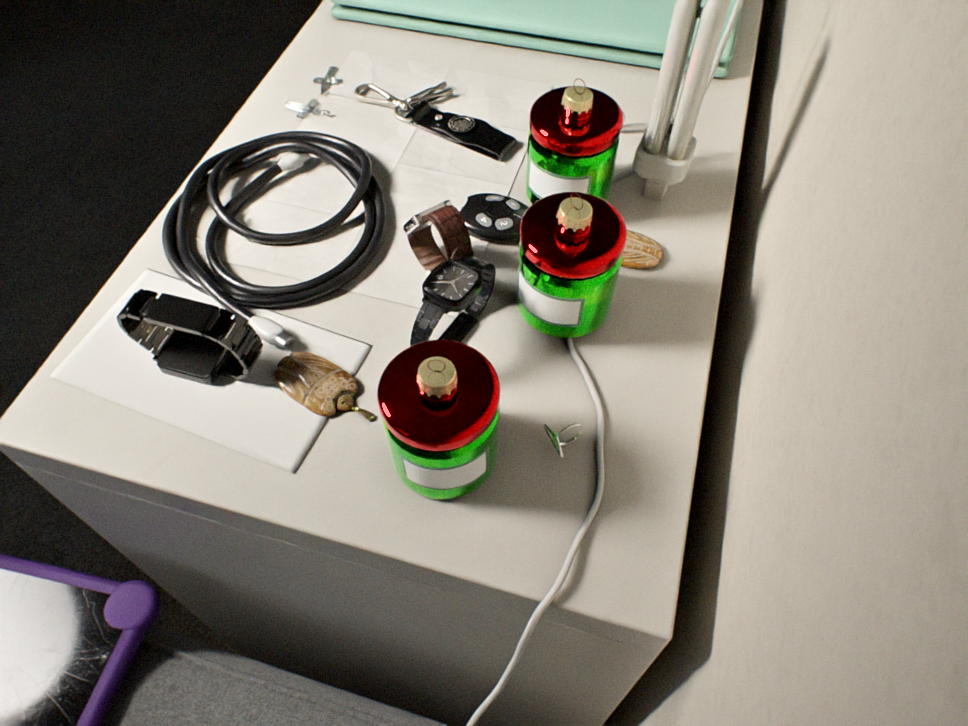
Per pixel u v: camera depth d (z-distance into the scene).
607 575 0.364
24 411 0.425
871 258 0.260
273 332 0.440
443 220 0.419
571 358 0.440
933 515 0.172
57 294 1.490
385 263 0.486
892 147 0.267
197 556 0.499
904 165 0.249
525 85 0.595
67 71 1.932
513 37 0.620
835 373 0.269
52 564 1.166
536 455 0.403
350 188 0.528
